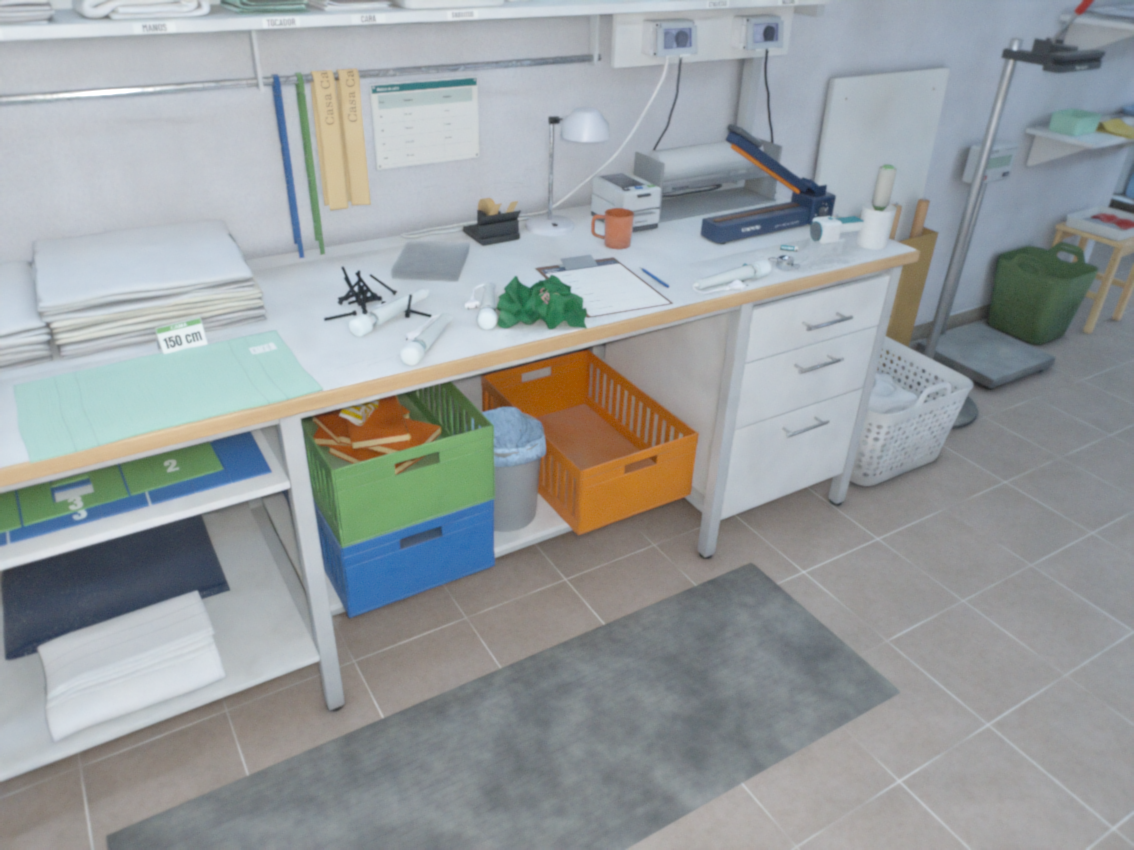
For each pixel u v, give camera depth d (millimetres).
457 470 2088
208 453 1821
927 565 2672
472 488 2140
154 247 1925
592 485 2362
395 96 2253
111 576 2211
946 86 3332
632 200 2434
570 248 2375
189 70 1985
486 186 2515
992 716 2186
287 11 1807
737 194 2815
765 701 2198
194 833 1851
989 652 2371
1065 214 4198
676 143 2795
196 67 1990
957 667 2322
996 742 2119
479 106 2389
